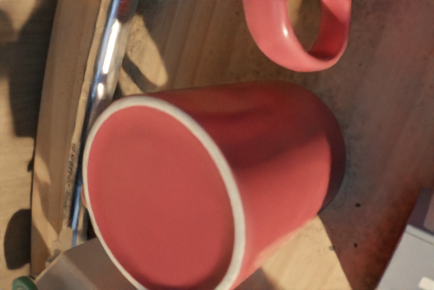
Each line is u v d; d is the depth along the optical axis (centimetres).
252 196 11.4
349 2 15.4
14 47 30.9
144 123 12.9
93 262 21.6
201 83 23.2
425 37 15.4
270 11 10.6
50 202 37.6
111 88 26.0
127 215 14.5
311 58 12.4
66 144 33.4
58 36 31.3
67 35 30.5
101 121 14.0
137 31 25.5
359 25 17.1
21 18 30.0
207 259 12.5
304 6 18.5
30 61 33.2
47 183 37.2
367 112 17.8
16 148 36.9
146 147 13.1
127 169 13.9
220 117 12.2
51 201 37.4
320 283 21.1
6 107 33.5
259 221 11.7
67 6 29.8
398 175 17.4
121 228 14.9
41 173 37.6
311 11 18.3
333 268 20.4
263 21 10.9
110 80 25.4
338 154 17.7
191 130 11.5
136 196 13.9
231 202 11.2
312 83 19.1
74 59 30.4
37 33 32.2
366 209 18.7
